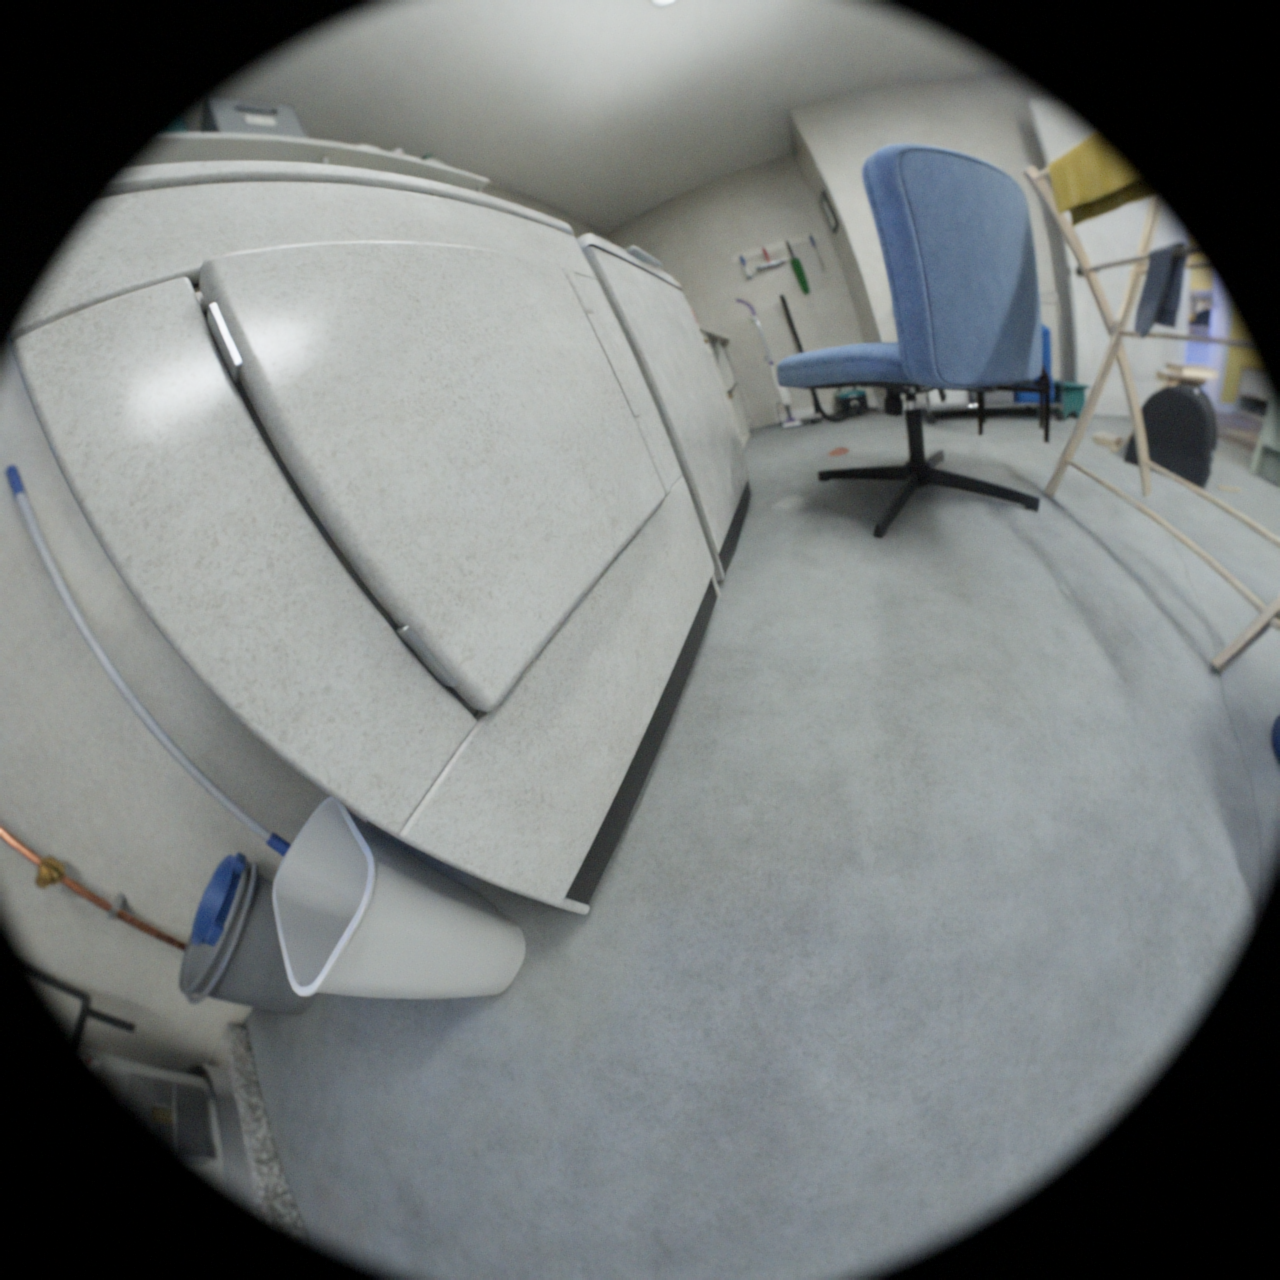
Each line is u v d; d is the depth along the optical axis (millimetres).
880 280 1087
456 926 281
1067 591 357
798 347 1904
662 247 1756
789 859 356
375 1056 215
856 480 1092
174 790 304
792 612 708
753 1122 117
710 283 1897
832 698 509
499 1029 267
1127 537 292
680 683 629
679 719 619
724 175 1101
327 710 168
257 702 129
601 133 608
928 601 547
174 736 329
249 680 125
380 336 154
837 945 248
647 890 397
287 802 545
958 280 242
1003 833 226
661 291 659
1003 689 347
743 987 253
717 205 1333
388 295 147
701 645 752
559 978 323
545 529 311
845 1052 148
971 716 355
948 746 349
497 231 230
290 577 148
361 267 120
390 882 238
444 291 186
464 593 240
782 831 389
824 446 1570
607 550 393
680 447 675
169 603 83
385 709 203
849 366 540
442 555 223
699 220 1481
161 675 316
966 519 659
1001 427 998
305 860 296
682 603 617
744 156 871
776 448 1849
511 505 276
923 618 527
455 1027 271
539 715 328
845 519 909
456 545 233
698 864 402
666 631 560
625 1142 122
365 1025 264
